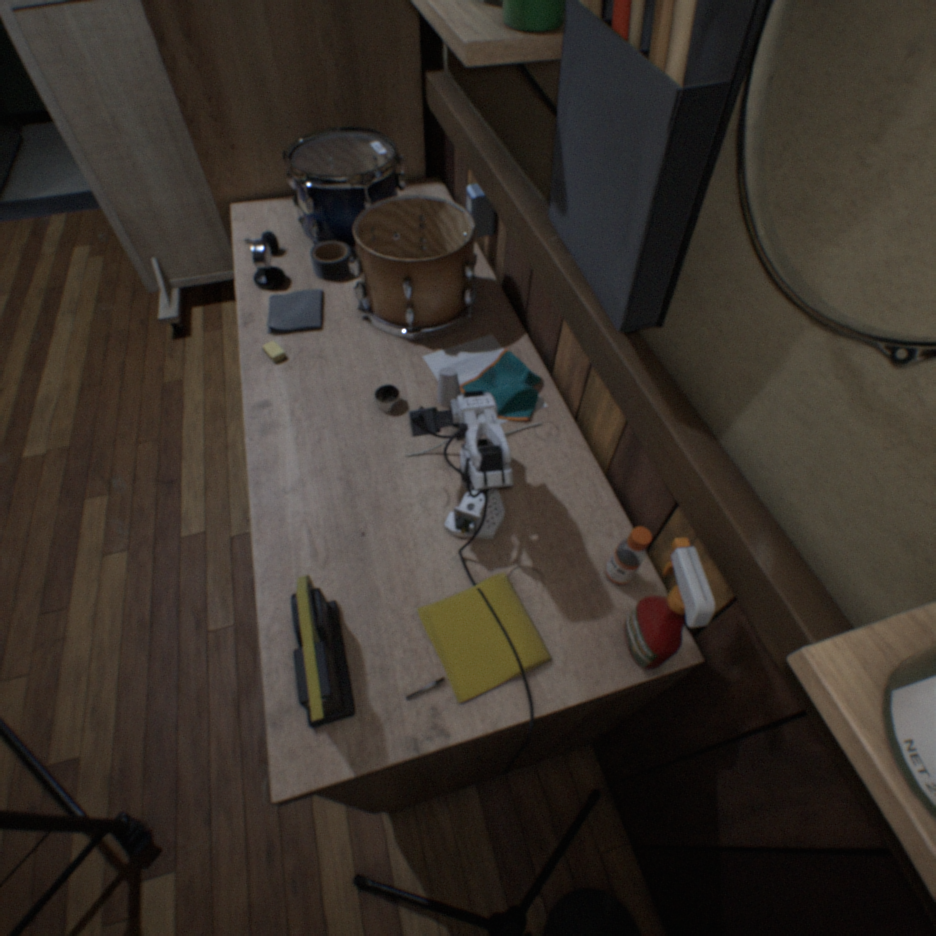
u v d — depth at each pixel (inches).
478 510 32.20
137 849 48.34
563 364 41.09
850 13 15.14
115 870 49.01
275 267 50.26
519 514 35.51
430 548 33.91
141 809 51.91
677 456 25.67
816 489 20.34
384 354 44.42
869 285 16.54
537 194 38.81
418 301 42.88
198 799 52.52
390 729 27.64
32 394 84.37
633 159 19.69
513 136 40.59
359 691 28.72
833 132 16.52
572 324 33.71
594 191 23.40
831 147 16.70
